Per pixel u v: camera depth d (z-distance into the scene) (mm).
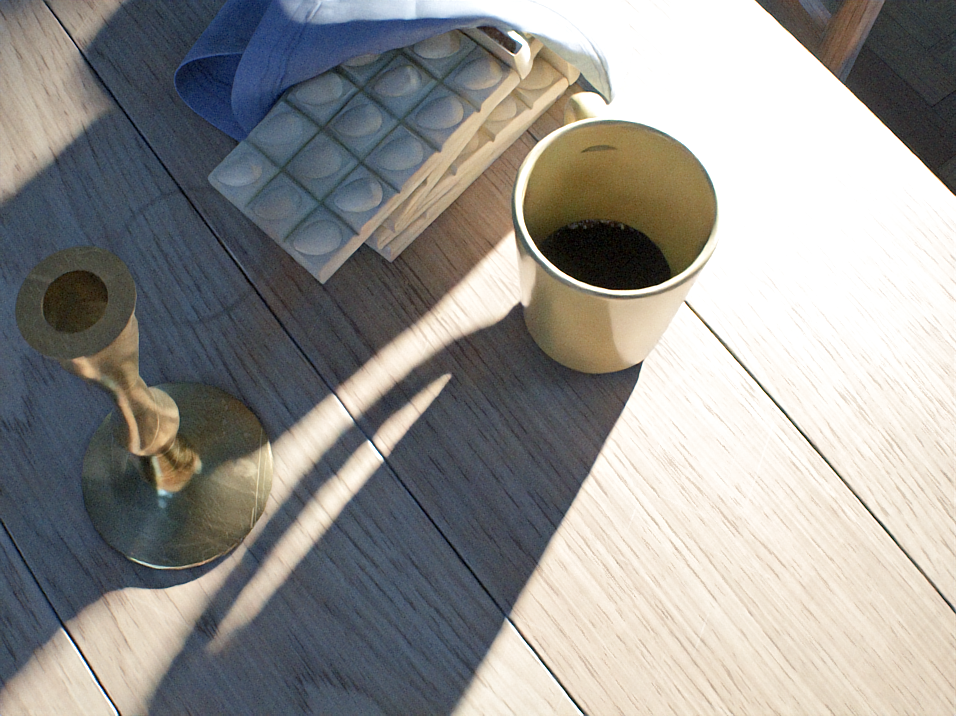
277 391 569
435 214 604
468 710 511
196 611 526
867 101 1564
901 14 1628
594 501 550
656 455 560
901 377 578
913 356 582
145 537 532
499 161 623
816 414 569
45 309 401
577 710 512
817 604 532
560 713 511
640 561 539
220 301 588
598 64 581
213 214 608
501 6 538
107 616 524
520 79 601
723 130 634
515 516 547
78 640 519
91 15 661
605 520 547
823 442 563
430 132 542
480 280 595
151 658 517
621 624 528
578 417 567
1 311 584
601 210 566
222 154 622
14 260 596
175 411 492
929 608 531
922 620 529
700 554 541
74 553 535
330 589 532
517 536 543
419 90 549
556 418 566
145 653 518
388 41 530
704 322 589
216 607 527
